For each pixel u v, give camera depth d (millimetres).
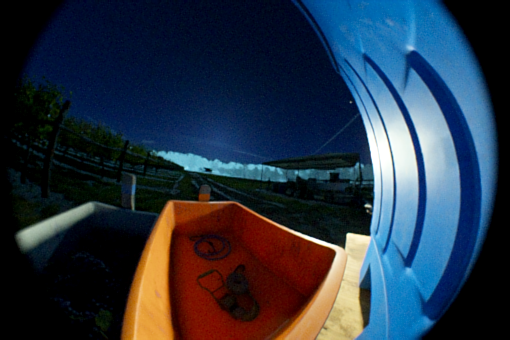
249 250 341
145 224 261
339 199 4005
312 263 159
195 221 409
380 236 97
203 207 454
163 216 225
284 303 96
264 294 132
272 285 162
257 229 362
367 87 137
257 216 390
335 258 110
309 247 189
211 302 91
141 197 1512
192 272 172
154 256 94
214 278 173
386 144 123
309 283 129
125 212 214
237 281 173
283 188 6347
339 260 100
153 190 2436
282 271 203
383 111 103
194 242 328
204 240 355
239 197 4173
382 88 75
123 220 195
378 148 186
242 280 169
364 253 212
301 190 5584
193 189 4250
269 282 175
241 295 127
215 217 477
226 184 8544
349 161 4392
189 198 2780
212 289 132
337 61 281
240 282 167
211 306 80
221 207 513
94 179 899
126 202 247
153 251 98
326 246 158
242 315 67
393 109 66
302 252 196
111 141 1570
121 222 185
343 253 114
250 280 184
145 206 1270
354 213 1824
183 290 100
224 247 343
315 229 1466
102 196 681
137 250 145
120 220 185
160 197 2120
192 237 359
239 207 516
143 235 236
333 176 7499
